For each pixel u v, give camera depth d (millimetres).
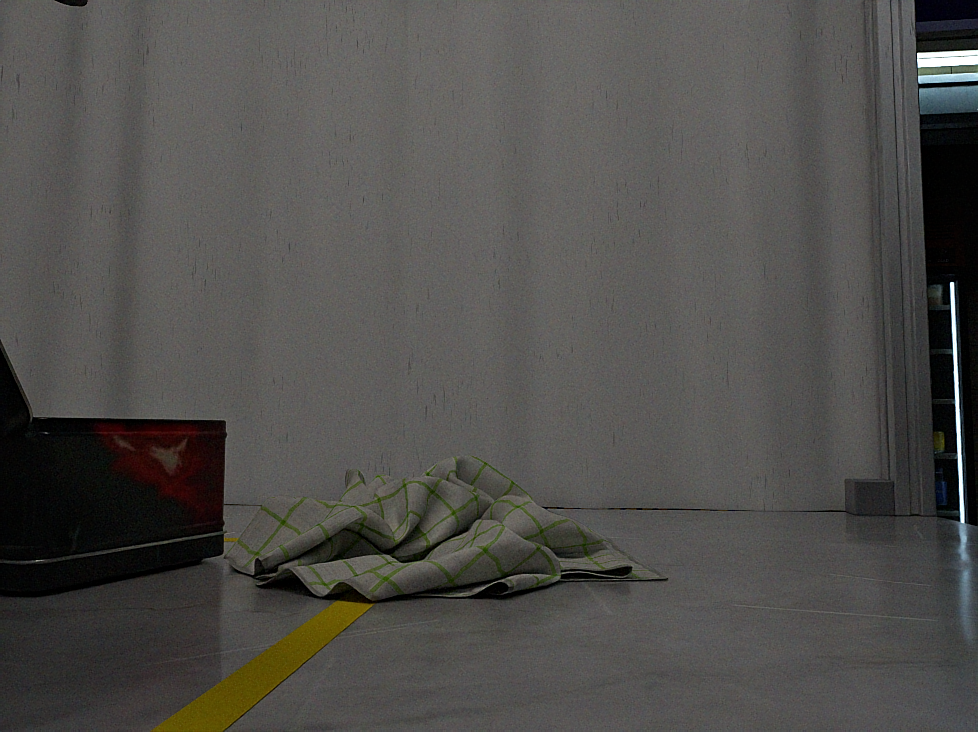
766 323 947
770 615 404
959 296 4347
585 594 455
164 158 1049
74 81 1078
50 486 452
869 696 281
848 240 959
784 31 976
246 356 1023
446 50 1025
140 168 1049
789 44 975
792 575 516
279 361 1013
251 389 1016
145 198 1043
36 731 248
